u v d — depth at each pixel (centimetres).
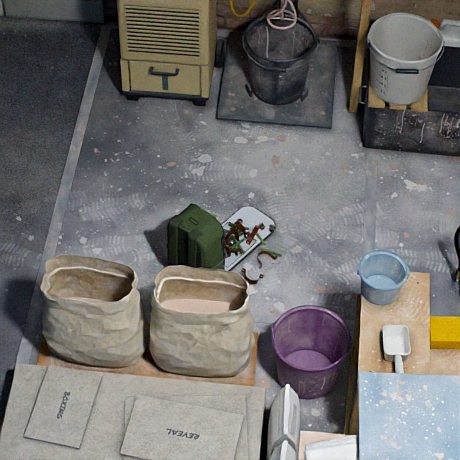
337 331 424.0
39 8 549.8
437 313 451.3
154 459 396.0
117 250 468.5
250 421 408.5
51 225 475.9
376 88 479.3
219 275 411.9
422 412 329.9
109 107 518.0
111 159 498.8
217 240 437.7
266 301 454.0
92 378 417.1
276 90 507.7
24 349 438.5
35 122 512.3
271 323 447.5
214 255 442.8
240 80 525.9
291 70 497.6
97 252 467.7
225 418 406.3
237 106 515.6
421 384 335.7
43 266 462.9
